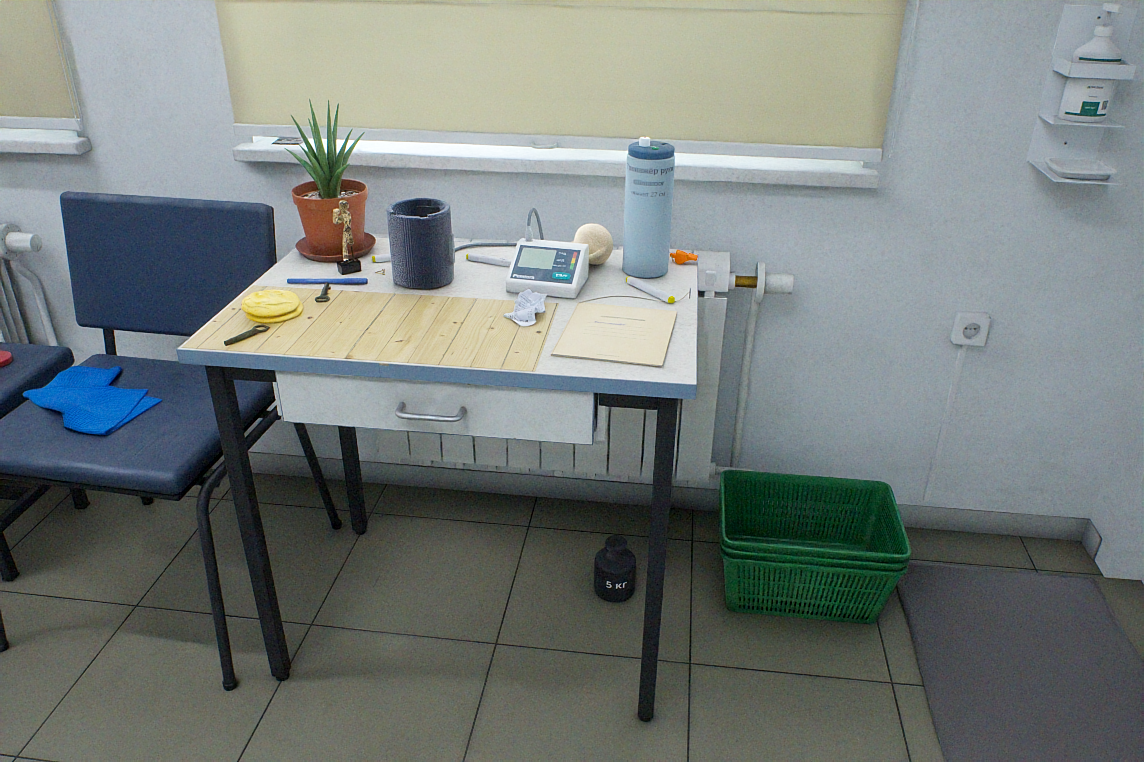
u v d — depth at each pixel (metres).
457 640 1.857
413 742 1.631
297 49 1.821
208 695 1.720
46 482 1.614
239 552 2.098
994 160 1.770
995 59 1.682
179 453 1.610
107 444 1.634
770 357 2.040
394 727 1.660
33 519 2.198
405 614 1.923
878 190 1.828
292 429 2.310
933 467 2.112
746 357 2.004
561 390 1.336
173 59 1.882
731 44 1.713
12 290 2.168
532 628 1.890
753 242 1.915
